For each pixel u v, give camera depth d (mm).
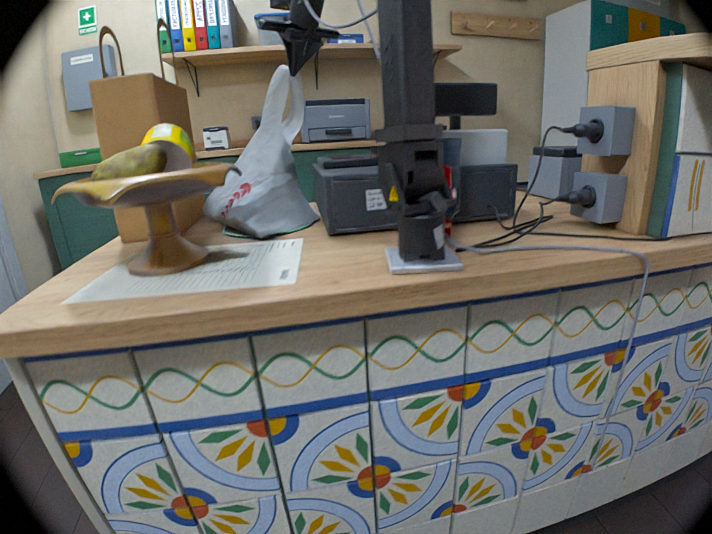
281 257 533
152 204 443
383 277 439
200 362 438
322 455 527
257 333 441
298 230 685
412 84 407
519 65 2390
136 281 467
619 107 513
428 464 586
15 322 360
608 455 693
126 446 457
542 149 552
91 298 418
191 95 2062
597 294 533
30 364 392
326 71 2173
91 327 360
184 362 433
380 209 625
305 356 465
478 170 638
